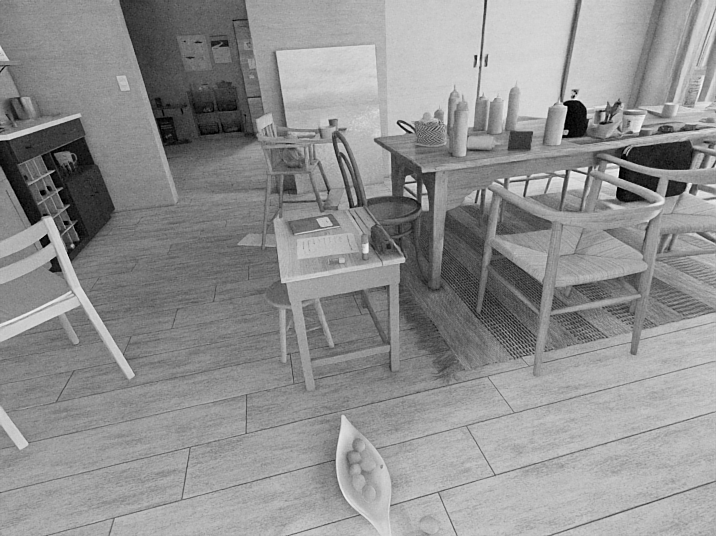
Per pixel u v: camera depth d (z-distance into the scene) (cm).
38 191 263.3
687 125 215.6
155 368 184.0
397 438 142.7
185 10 660.0
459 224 310.5
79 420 159.2
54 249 150.9
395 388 164.0
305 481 130.4
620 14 419.0
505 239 181.2
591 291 217.1
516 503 120.1
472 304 212.9
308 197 395.7
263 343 195.4
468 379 166.0
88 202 323.6
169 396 167.8
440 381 165.9
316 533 116.0
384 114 408.4
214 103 703.2
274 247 294.8
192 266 275.2
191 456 141.4
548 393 156.8
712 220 186.5
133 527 120.7
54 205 279.2
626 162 190.2
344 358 162.5
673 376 160.7
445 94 420.9
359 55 372.9
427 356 179.5
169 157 613.4
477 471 129.8
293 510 122.3
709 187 224.0
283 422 152.1
